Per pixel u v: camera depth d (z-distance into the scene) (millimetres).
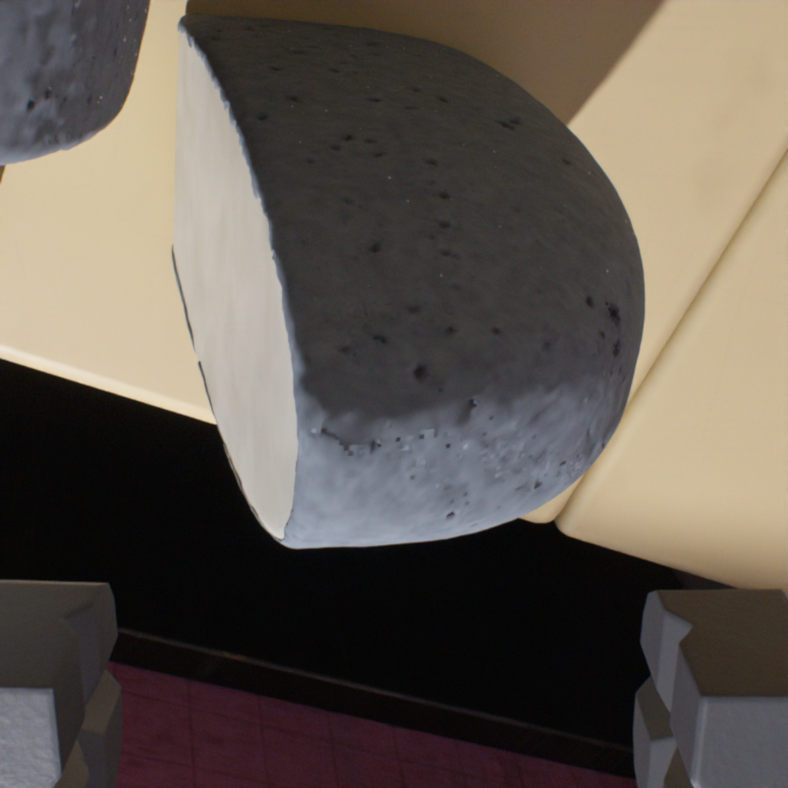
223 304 197
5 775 80
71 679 82
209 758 513
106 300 262
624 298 173
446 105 194
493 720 593
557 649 669
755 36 259
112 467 622
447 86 203
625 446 308
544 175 182
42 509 568
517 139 190
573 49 253
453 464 155
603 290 169
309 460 148
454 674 606
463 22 246
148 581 559
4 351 265
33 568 531
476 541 730
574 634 691
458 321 154
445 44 248
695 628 86
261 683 554
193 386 277
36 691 78
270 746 536
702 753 80
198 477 650
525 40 250
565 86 257
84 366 269
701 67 260
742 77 263
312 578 620
